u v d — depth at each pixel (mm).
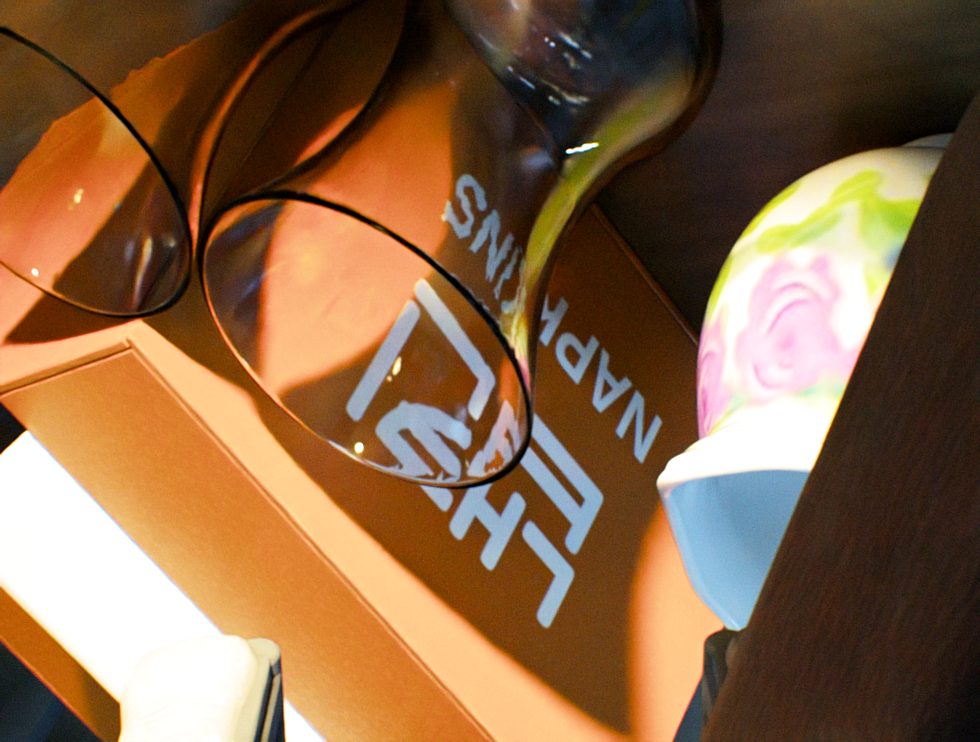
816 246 338
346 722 410
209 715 181
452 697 383
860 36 361
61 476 394
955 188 52
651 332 426
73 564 401
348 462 374
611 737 404
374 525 375
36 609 403
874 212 336
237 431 360
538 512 400
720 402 347
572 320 413
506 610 392
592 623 405
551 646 397
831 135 380
